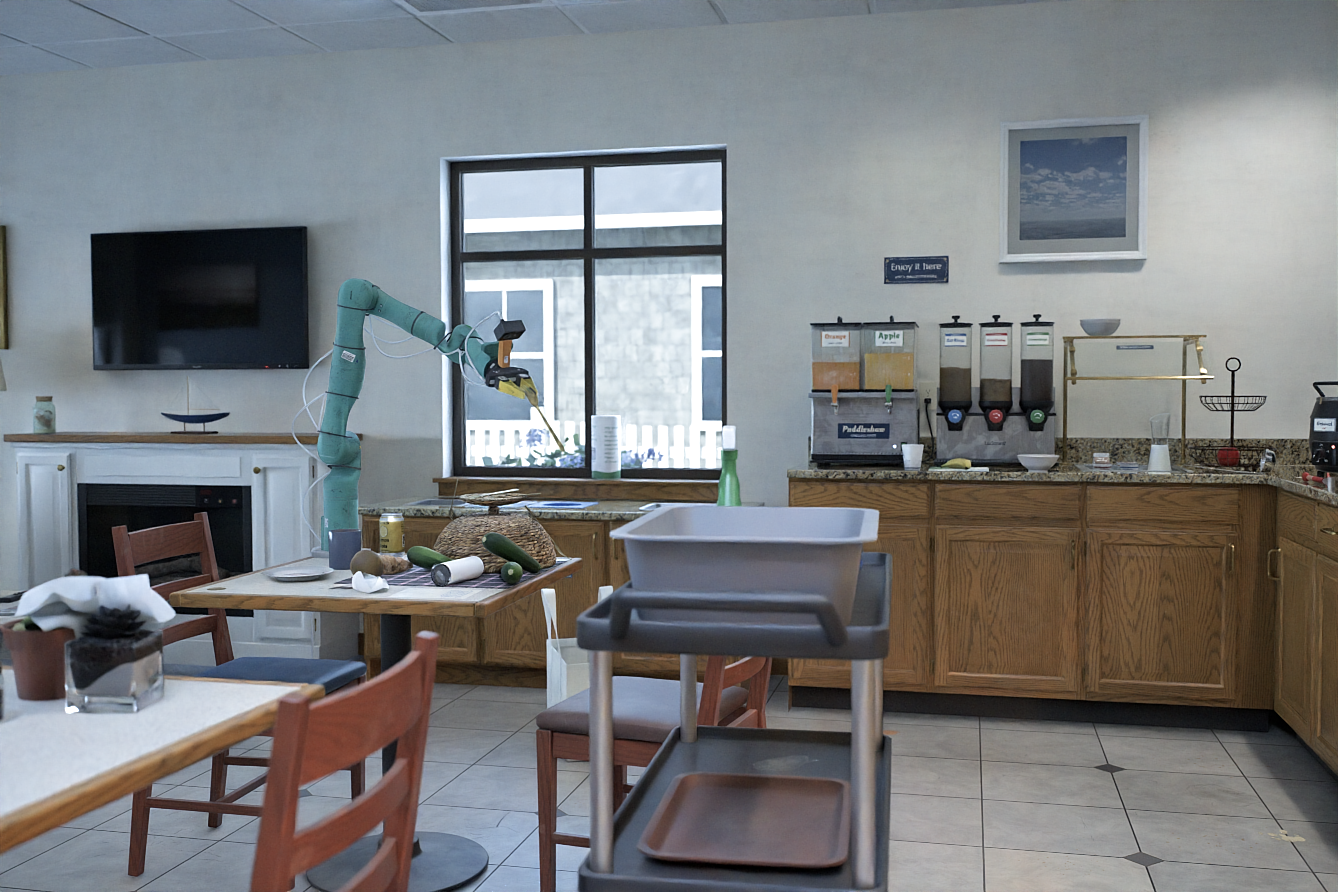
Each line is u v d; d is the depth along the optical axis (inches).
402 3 196.56
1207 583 171.86
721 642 66.74
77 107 236.85
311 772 54.84
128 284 232.04
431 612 107.36
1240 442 192.14
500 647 199.19
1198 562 172.01
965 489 178.61
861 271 205.18
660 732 107.74
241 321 227.12
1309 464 190.08
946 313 202.39
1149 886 120.22
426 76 220.84
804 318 207.58
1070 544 175.68
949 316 202.31
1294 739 170.78
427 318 133.88
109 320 233.25
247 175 229.44
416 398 223.70
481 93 218.67
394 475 225.25
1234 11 191.00
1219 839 132.78
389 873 65.48
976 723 179.46
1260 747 167.00
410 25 208.17
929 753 164.64
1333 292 189.46
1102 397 197.52
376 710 59.51
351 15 202.50
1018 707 181.79
